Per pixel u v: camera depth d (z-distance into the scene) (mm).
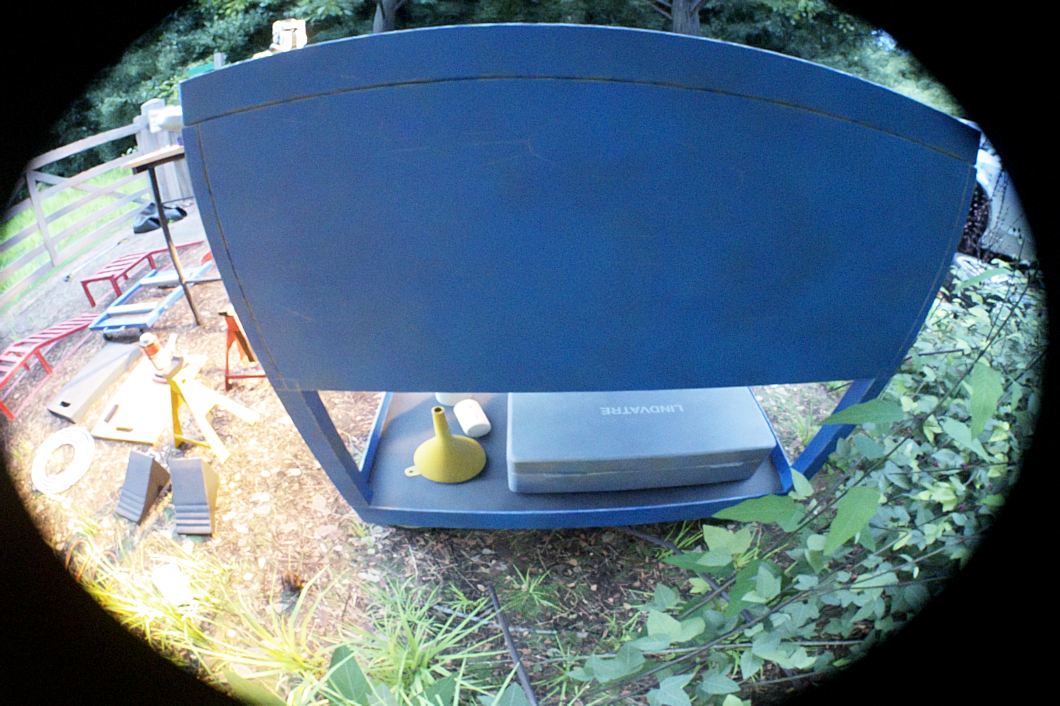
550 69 252
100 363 1239
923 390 851
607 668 363
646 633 438
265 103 259
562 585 709
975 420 200
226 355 1156
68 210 2159
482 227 340
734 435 683
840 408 531
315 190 314
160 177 3255
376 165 303
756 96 254
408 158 300
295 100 260
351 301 387
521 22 8464
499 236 346
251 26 7715
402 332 411
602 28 227
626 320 401
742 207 321
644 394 782
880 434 707
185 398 892
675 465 677
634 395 780
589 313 396
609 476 693
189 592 595
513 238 347
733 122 272
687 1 6207
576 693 452
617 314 396
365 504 651
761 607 398
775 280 367
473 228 341
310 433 522
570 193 320
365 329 409
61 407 1010
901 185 287
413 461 795
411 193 320
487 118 279
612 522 687
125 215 2892
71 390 1092
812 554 410
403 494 728
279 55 231
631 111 273
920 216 305
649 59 242
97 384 1132
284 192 313
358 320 402
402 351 427
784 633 389
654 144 290
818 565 386
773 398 1138
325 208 325
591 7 7983
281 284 374
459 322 403
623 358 432
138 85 9009
